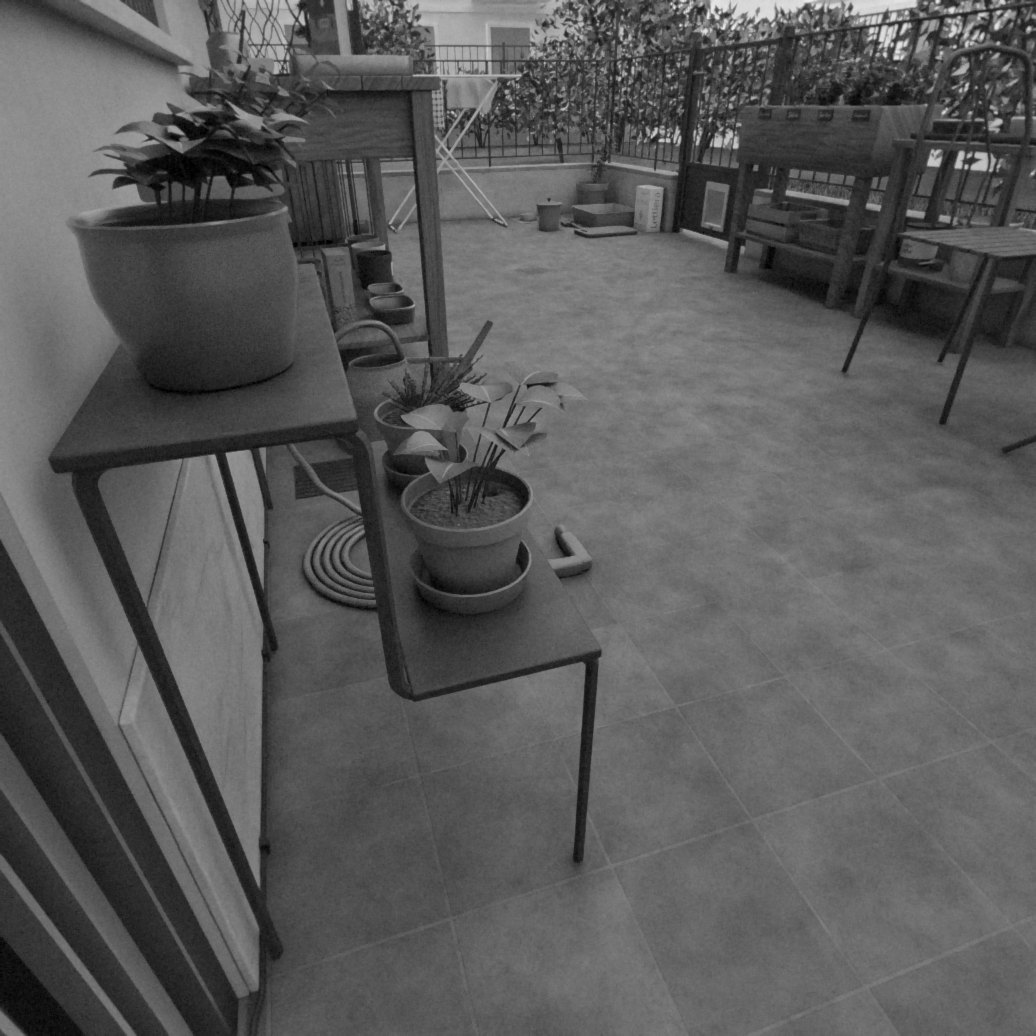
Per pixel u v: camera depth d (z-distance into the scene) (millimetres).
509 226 4967
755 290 3206
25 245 460
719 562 1327
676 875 792
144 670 515
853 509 1490
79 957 438
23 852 378
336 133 1681
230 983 672
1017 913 750
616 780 904
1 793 353
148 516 637
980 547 1359
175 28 1544
